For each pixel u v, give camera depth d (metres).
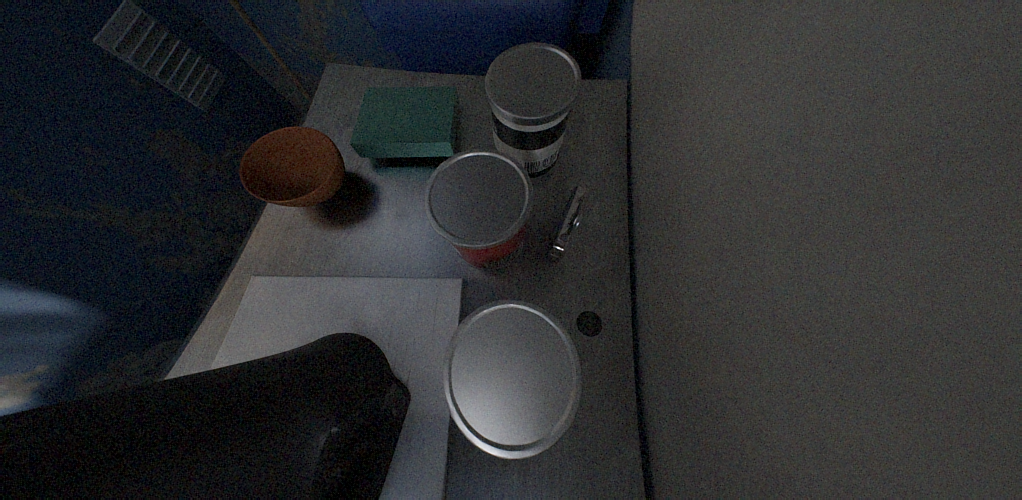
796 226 0.146
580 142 0.367
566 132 0.374
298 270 0.330
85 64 0.946
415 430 0.257
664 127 0.289
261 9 1.065
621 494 0.241
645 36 0.383
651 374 0.260
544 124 0.256
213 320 0.316
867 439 0.120
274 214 0.358
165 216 1.082
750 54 0.195
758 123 0.177
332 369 0.221
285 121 1.468
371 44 1.088
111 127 0.977
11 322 0.888
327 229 0.346
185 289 1.155
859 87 0.135
